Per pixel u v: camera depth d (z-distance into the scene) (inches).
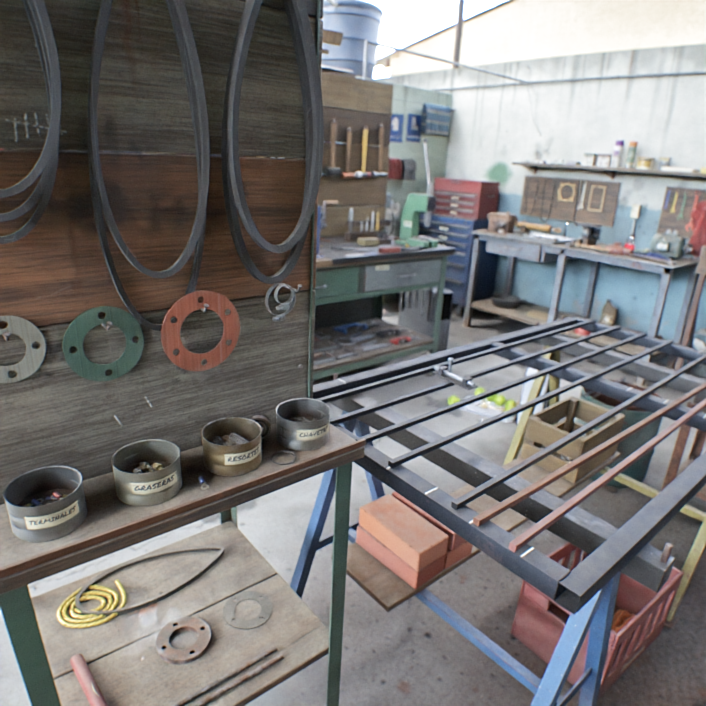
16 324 25.14
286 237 33.74
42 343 26.18
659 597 55.84
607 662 52.12
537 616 59.02
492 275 201.33
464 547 57.25
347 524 37.90
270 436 35.84
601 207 165.23
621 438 46.34
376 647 60.43
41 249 25.00
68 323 26.99
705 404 54.22
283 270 33.65
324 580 70.25
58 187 24.66
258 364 35.33
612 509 87.97
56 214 24.96
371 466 42.23
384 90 134.78
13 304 24.92
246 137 29.97
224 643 41.28
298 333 36.70
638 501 90.40
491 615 65.61
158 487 27.78
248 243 32.14
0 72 21.75
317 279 107.87
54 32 22.54
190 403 32.90
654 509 36.91
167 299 29.92
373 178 141.32
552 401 88.28
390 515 57.14
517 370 149.08
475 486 44.66
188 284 30.23
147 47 25.20
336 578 39.04
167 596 45.38
